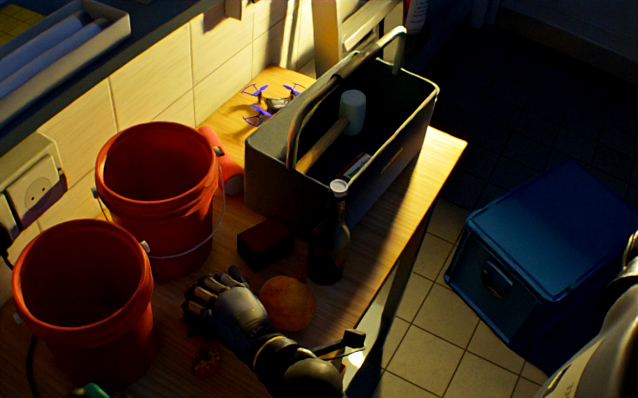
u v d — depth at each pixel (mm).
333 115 1221
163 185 985
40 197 784
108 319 658
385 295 2026
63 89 531
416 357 1869
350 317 921
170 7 643
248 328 736
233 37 1170
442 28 2799
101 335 663
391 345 1893
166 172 966
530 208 1925
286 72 1345
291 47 1427
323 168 1132
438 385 1804
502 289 1856
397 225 1059
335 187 824
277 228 965
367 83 1199
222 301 758
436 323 1963
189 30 1026
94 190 814
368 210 1078
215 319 744
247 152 957
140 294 701
